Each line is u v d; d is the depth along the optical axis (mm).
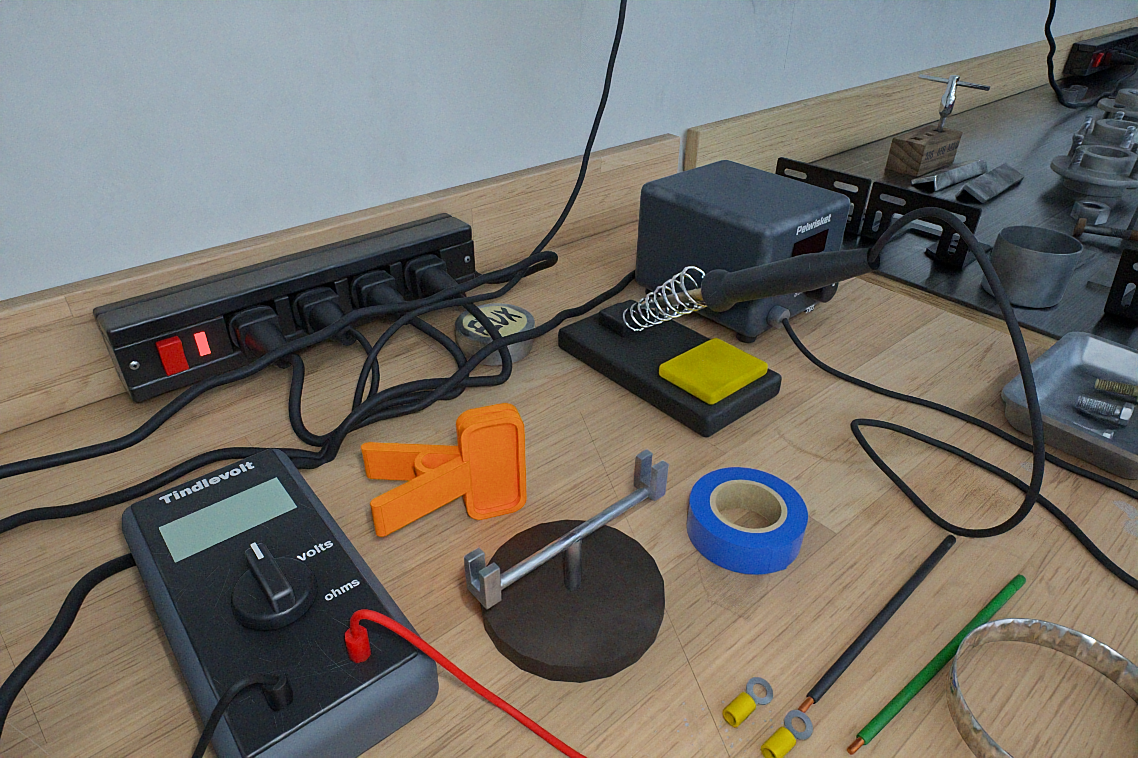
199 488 358
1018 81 1291
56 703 310
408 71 562
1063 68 1408
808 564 378
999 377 528
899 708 307
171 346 462
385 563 376
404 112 574
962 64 1122
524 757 292
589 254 705
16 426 467
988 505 415
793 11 835
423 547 385
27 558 377
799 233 527
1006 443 463
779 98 889
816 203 542
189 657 287
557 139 688
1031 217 797
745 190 565
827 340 570
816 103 905
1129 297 623
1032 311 613
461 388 495
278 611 290
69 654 330
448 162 620
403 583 365
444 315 600
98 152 452
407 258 560
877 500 418
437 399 475
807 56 889
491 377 495
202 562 322
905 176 912
